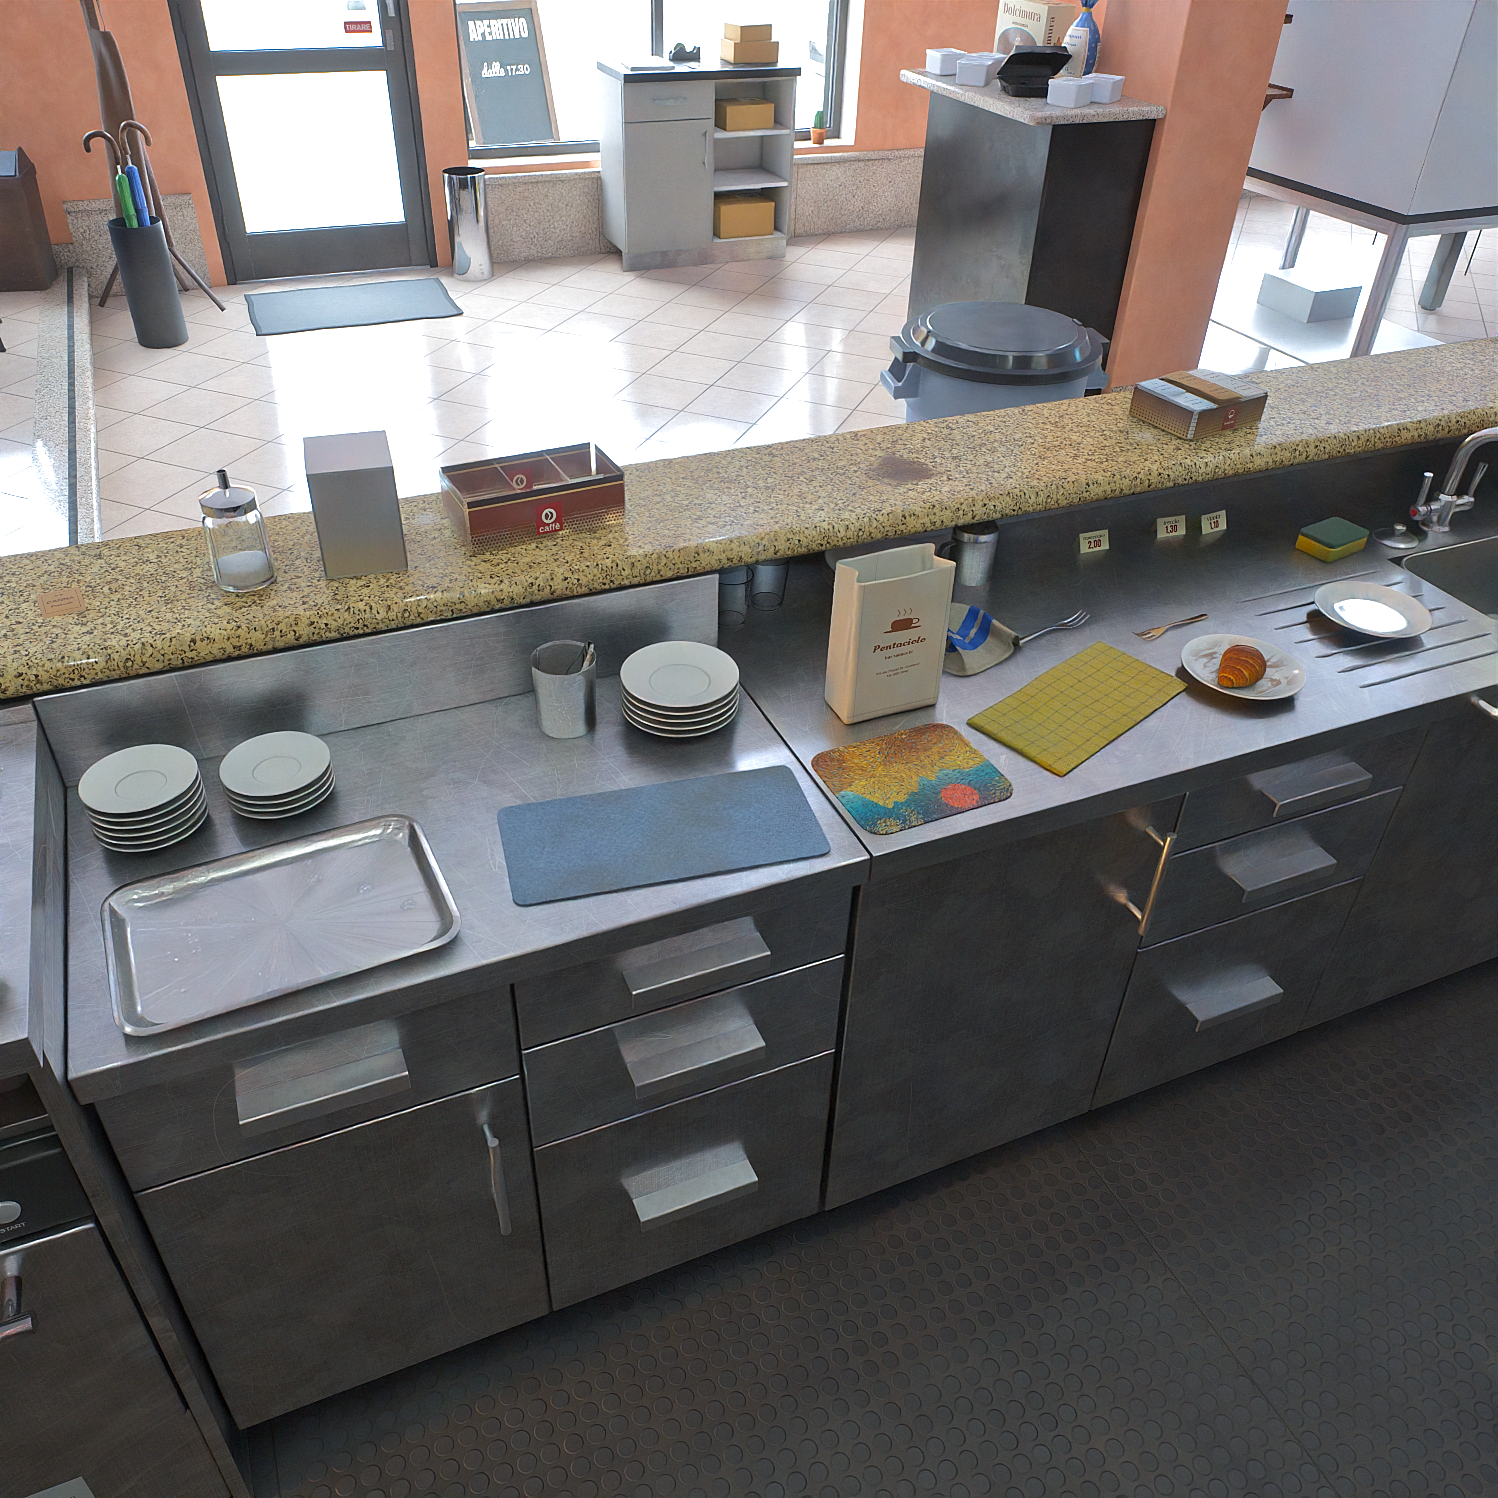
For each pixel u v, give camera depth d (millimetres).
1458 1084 2144
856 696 1535
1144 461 1845
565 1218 1556
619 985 1354
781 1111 1614
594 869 1328
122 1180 1234
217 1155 1256
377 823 1360
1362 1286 1839
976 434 1909
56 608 1418
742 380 5128
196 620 1410
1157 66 4270
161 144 5516
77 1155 1126
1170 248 4592
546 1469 1603
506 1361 1713
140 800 1307
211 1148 1247
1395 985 2143
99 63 4968
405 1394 1673
